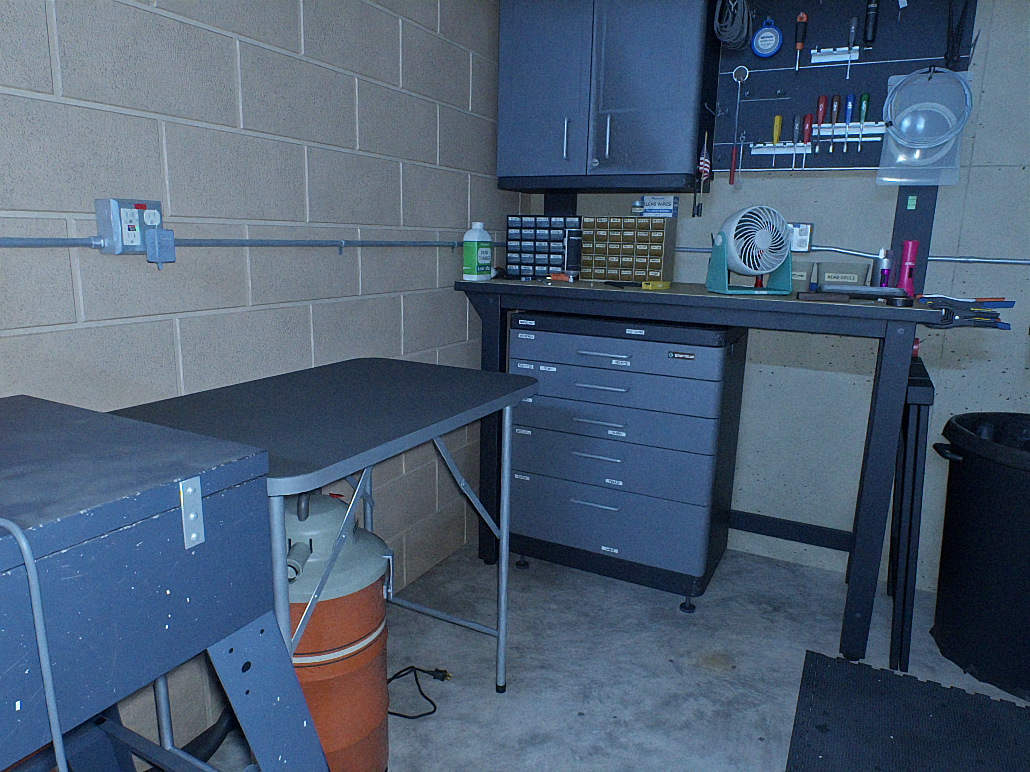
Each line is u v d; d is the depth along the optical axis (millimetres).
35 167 1182
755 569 2594
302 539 1332
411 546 2399
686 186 2247
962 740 1687
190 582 704
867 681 1917
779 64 2300
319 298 1849
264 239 1639
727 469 2382
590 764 1603
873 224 2327
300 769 866
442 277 2369
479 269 2375
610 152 2327
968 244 2211
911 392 1825
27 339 1206
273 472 999
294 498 1438
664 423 2158
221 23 1475
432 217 2272
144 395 1423
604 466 2281
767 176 2454
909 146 2073
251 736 794
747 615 2269
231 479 733
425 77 2145
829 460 2529
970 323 1727
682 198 2605
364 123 1922
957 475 1973
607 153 2294
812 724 1739
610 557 2335
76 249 1264
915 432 1848
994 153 2136
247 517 762
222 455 749
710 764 1610
